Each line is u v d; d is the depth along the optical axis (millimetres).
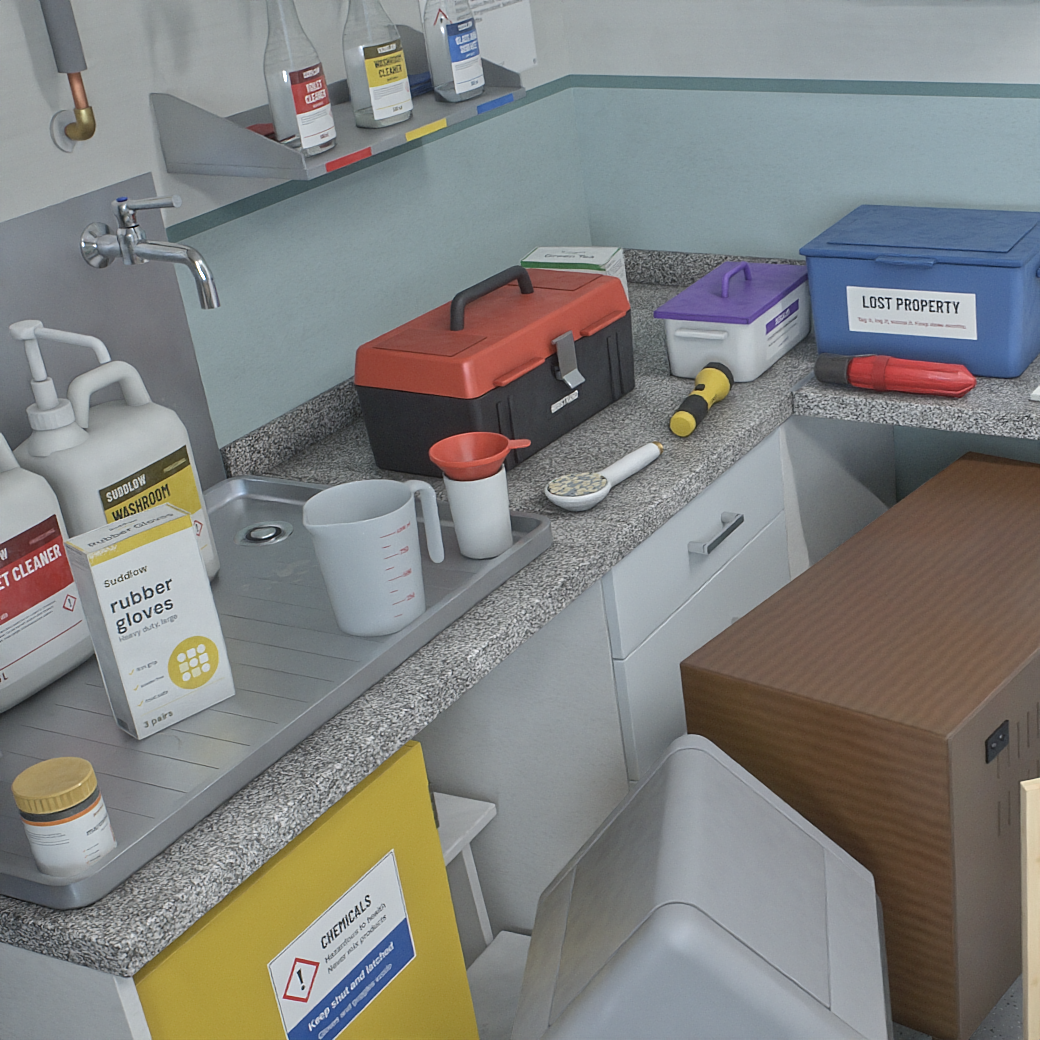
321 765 1710
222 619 1999
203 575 1770
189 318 2256
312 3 2383
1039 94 2668
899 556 2239
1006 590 2136
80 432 1913
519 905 2555
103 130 2086
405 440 2338
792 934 1668
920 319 2556
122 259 2072
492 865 2539
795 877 1755
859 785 1947
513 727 2391
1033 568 2185
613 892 1693
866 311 2584
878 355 2614
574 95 3001
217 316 2301
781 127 2869
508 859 2519
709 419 2483
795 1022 1581
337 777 1711
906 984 2046
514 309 2420
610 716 2306
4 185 1968
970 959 2011
